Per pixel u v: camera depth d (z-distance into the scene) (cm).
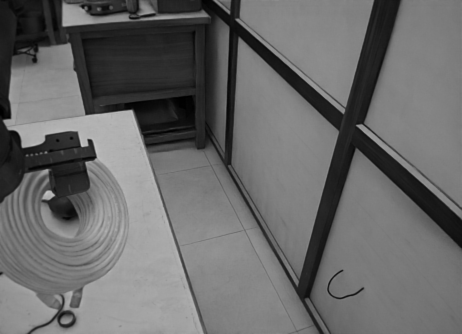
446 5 75.9
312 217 149.1
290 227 170.7
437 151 86.4
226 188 225.6
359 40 104.4
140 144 104.6
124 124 112.1
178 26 200.5
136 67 209.5
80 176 34.7
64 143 33.8
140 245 76.6
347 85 113.1
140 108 260.3
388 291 112.9
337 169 121.6
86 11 192.4
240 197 220.0
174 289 69.1
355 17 104.0
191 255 184.5
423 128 89.1
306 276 158.6
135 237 78.2
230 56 195.4
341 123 115.0
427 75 84.9
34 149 32.7
